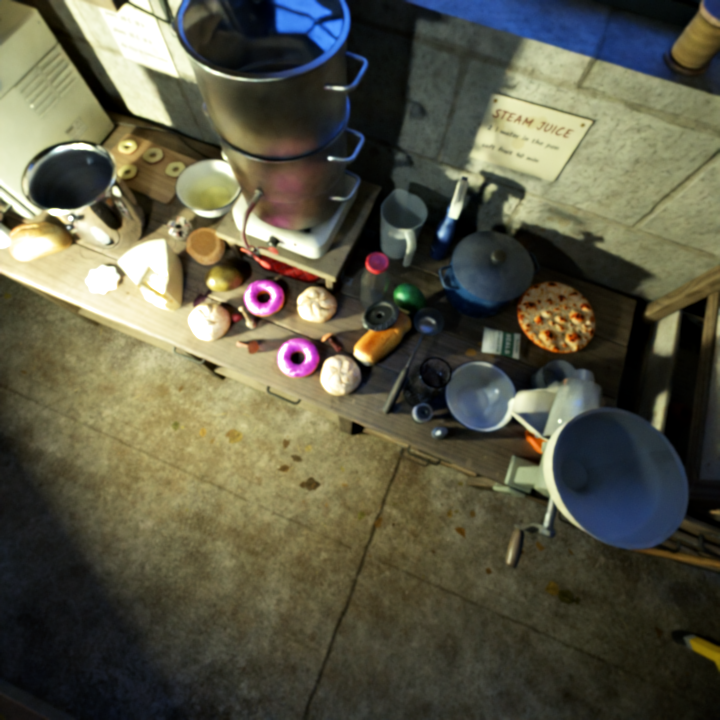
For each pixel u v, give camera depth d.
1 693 1.256
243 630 1.448
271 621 1.460
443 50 0.698
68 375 1.741
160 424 1.684
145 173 1.114
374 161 1.001
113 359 1.772
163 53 0.948
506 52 0.661
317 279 1.027
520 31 0.636
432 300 1.029
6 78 0.872
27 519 1.547
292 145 0.627
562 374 0.941
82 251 1.044
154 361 1.775
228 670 1.407
